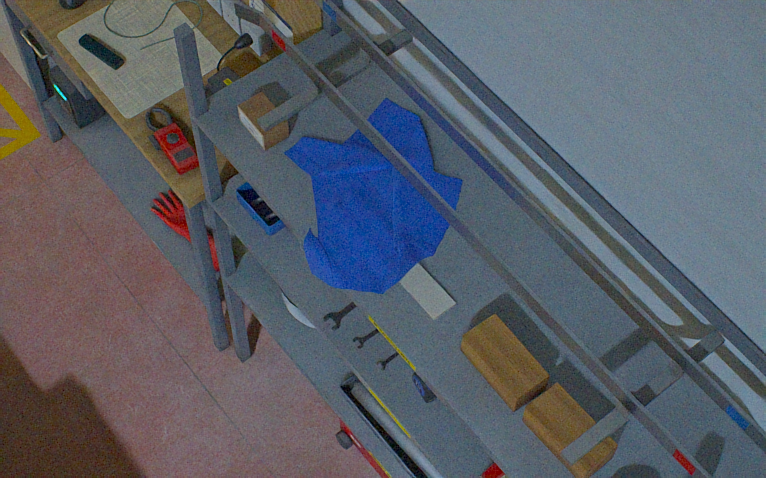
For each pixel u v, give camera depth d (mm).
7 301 4301
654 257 2543
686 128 2245
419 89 2747
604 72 2360
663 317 2682
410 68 3023
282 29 3500
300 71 3137
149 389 4139
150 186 4261
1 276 4351
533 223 2915
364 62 2841
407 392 3097
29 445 4033
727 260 2367
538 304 2481
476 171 2988
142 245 4421
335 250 2870
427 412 3070
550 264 2860
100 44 3705
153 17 3782
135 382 4151
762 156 2111
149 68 3682
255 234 3325
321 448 4040
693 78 2149
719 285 2436
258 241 3314
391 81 3124
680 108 2227
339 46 3180
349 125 3053
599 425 2395
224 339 4161
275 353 4211
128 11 3794
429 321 2782
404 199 2930
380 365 3134
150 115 3596
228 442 4047
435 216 2919
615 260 2718
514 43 2568
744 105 2077
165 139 3511
